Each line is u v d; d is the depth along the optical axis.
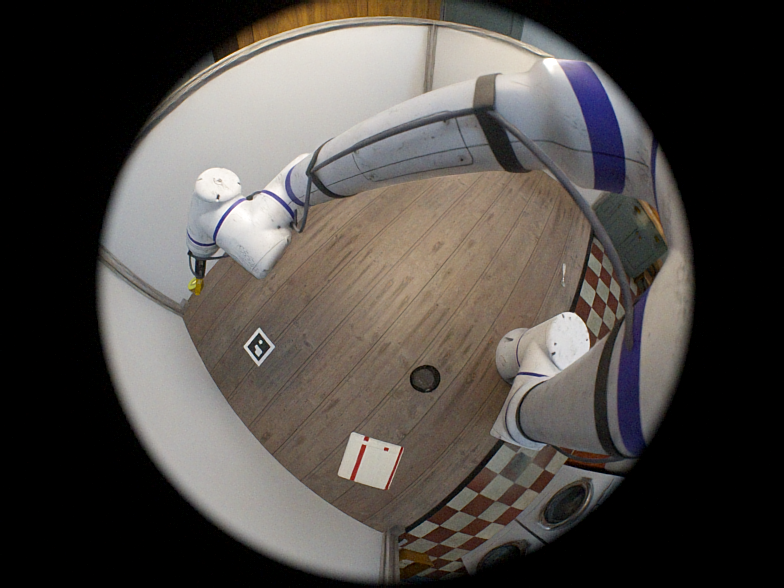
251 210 0.335
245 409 0.626
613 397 0.071
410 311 0.774
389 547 0.331
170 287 0.644
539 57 0.471
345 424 0.633
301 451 0.586
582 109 0.061
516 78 0.090
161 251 0.529
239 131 0.555
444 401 0.664
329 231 0.891
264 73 0.427
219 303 0.772
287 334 0.738
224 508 0.171
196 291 0.459
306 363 0.704
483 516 0.953
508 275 0.827
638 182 0.064
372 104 0.963
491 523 0.902
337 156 0.201
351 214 0.922
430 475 0.565
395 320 0.762
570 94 0.060
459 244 0.873
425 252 0.857
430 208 0.937
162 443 0.173
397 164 0.194
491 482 1.094
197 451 0.279
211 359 0.684
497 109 0.108
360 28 0.473
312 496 0.492
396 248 0.862
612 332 0.103
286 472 0.533
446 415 0.647
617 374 0.074
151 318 0.470
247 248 0.330
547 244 0.888
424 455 0.595
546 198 1.001
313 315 0.765
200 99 0.301
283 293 0.793
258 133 0.632
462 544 0.810
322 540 0.276
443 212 0.930
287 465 0.558
